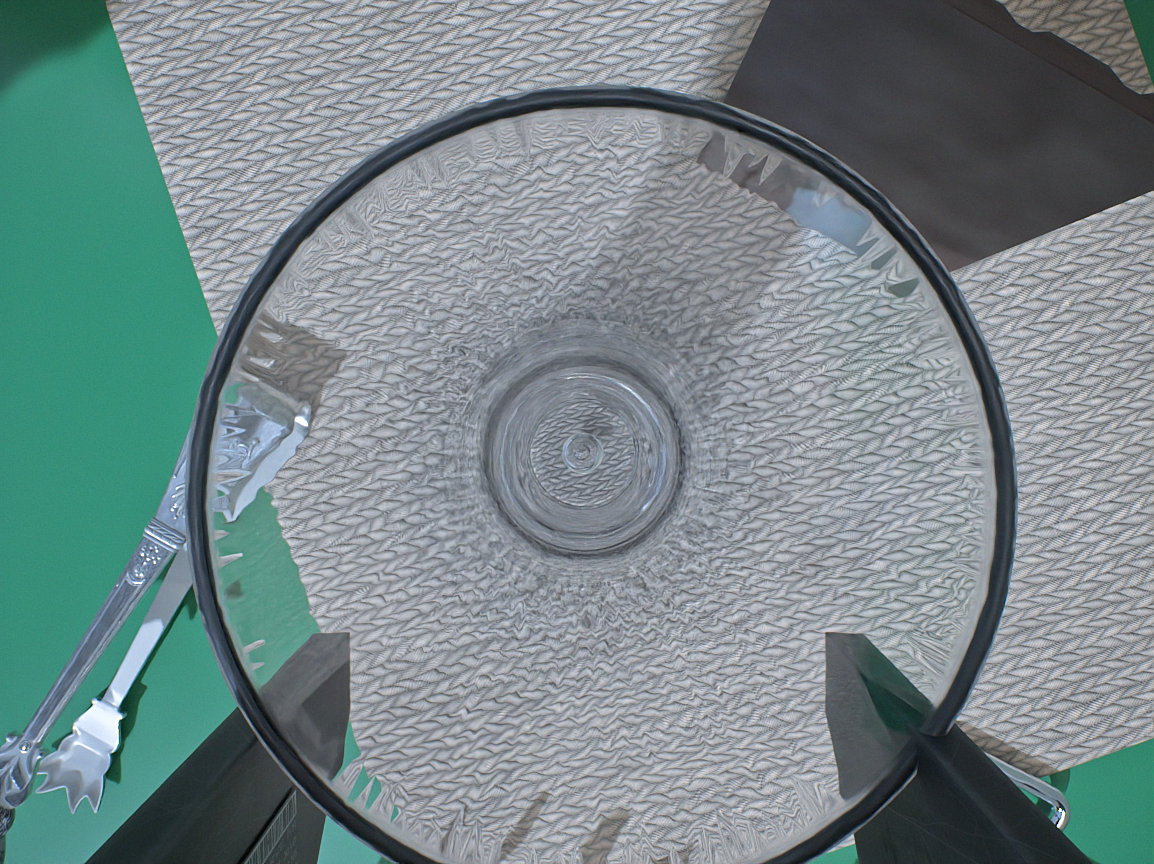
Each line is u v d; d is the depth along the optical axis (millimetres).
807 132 193
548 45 249
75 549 253
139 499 253
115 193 254
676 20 250
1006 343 249
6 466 253
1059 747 249
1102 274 249
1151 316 249
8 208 254
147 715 253
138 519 253
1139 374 249
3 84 254
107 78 254
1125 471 249
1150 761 253
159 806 68
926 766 78
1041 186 162
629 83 249
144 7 250
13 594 253
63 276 254
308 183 249
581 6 250
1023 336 249
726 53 249
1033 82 135
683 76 249
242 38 249
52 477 253
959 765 74
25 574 253
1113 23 250
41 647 253
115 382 253
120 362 253
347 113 249
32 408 253
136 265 254
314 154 249
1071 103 135
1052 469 249
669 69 249
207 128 249
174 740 253
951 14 131
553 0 250
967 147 163
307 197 249
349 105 249
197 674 253
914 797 81
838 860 253
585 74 249
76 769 251
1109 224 249
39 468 253
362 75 249
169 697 253
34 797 253
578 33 250
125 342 253
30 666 253
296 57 249
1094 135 139
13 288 254
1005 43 130
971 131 158
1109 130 136
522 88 249
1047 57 129
